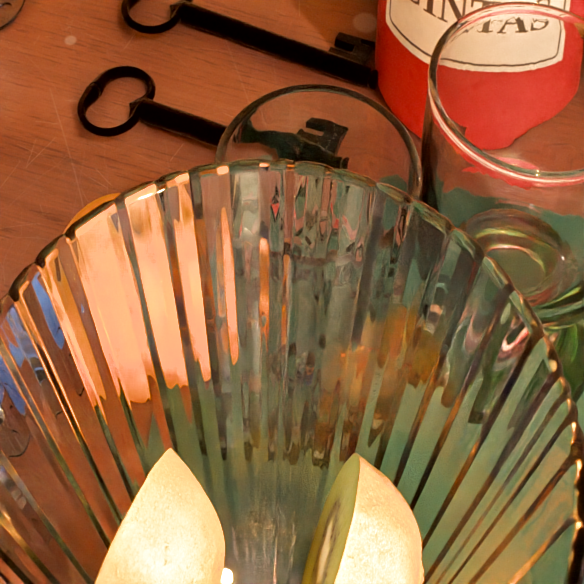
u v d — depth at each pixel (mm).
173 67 767
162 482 467
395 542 479
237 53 775
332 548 486
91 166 721
